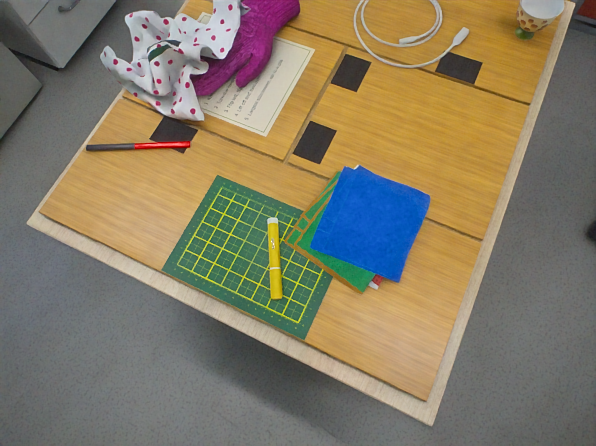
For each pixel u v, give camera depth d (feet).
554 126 5.112
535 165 4.950
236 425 4.174
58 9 5.270
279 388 4.269
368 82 2.472
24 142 5.482
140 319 4.594
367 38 2.585
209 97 2.503
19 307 4.721
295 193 2.253
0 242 5.010
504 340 4.302
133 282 4.744
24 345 4.570
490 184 2.206
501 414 4.071
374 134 2.350
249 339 4.453
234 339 4.462
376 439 4.060
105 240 2.224
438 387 1.932
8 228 5.067
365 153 2.312
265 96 2.482
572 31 5.583
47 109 5.644
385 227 2.060
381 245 2.030
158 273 2.198
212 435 4.156
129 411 4.277
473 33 2.551
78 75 5.813
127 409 4.285
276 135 2.387
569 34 5.569
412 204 2.105
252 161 2.336
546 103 5.229
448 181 2.226
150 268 2.210
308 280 2.076
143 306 4.642
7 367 4.500
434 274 2.060
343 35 2.604
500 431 4.022
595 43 5.495
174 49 2.277
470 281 2.090
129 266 2.221
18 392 4.404
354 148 2.327
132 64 2.508
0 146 5.482
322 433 4.105
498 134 2.304
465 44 2.526
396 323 1.991
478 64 2.468
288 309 2.033
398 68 2.494
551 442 3.966
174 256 2.160
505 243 4.649
